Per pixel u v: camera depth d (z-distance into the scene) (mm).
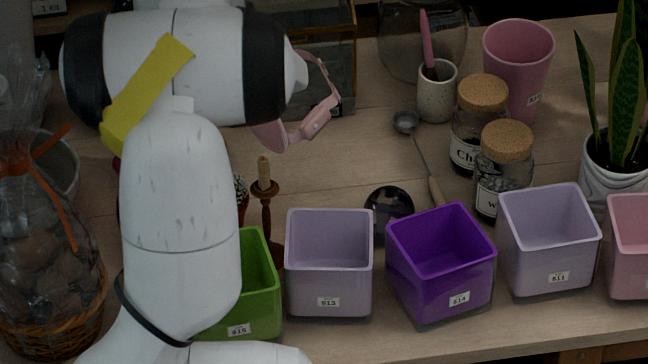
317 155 2286
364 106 2363
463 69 2429
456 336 2057
